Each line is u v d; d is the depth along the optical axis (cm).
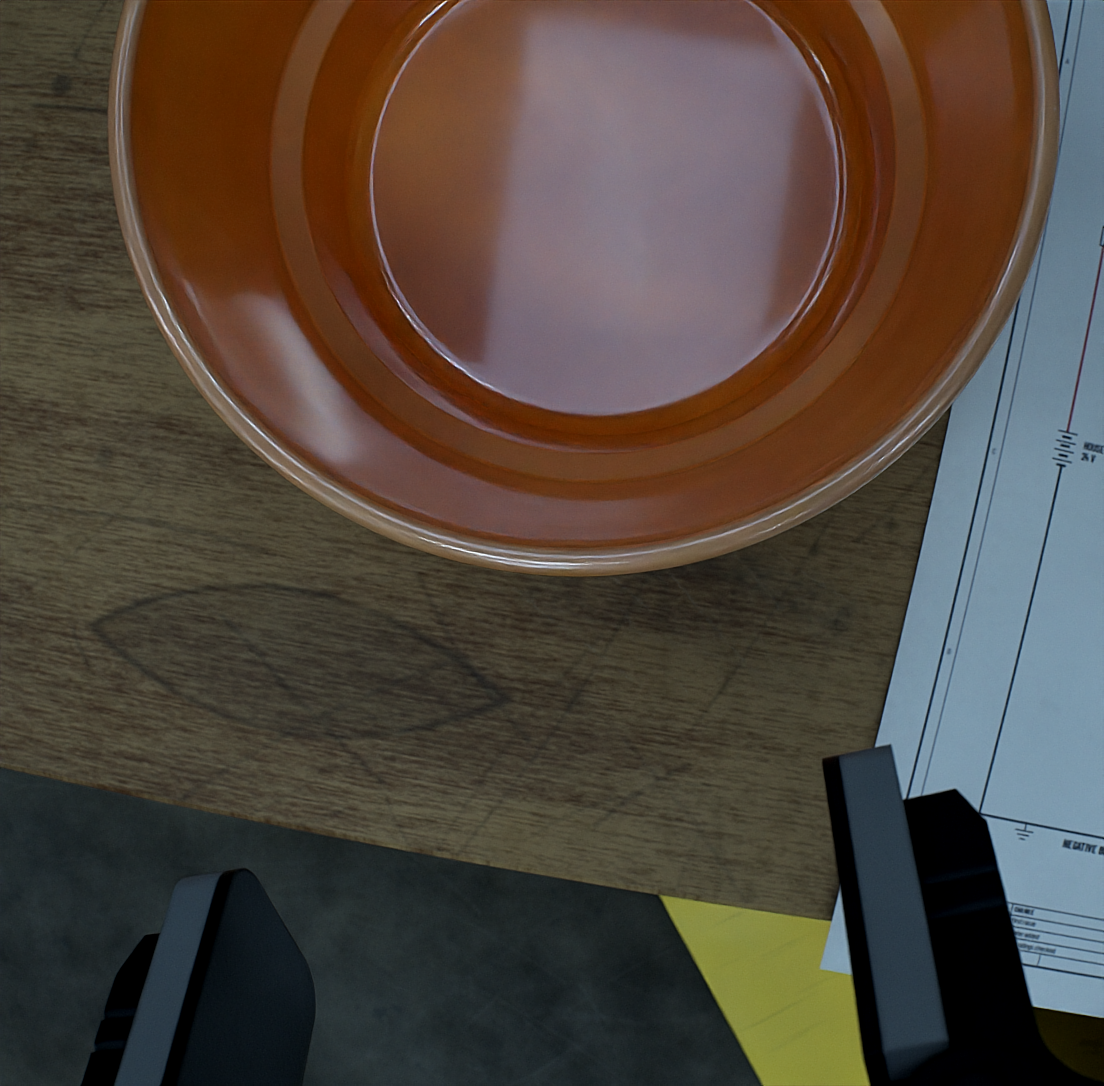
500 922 123.9
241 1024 14.0
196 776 41.9
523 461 35.9
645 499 33.2
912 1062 10.8
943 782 39.9
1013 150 28.8
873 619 39.9
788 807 40.5
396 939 124.8
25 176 41.0
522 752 41.0
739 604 40.2
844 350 35.1
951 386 27.8
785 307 38.7
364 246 39.3
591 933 123.3
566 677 40.7
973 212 30.7
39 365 41.3
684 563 28.7
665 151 38.6
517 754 41.0
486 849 41.3
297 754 41.6
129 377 41.1
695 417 38.6
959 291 30.1
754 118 38.3
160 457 41.2
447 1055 125.3
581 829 41.0
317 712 41.4
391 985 125.2
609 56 38.5
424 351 39.4
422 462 33.7
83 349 41.2
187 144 31.5
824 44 37.5
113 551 41.6
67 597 41.8
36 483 41.6
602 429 39.1
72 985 128.0
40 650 42.0
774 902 40.7
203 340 29.7
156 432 41.2
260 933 15.0
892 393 30.3
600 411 39.3
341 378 35.1
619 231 38.9
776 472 31.3
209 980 13.6
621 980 123.4
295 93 35.7
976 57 30.3
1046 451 39.0
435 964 124.7
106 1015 14.1
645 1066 123.9
